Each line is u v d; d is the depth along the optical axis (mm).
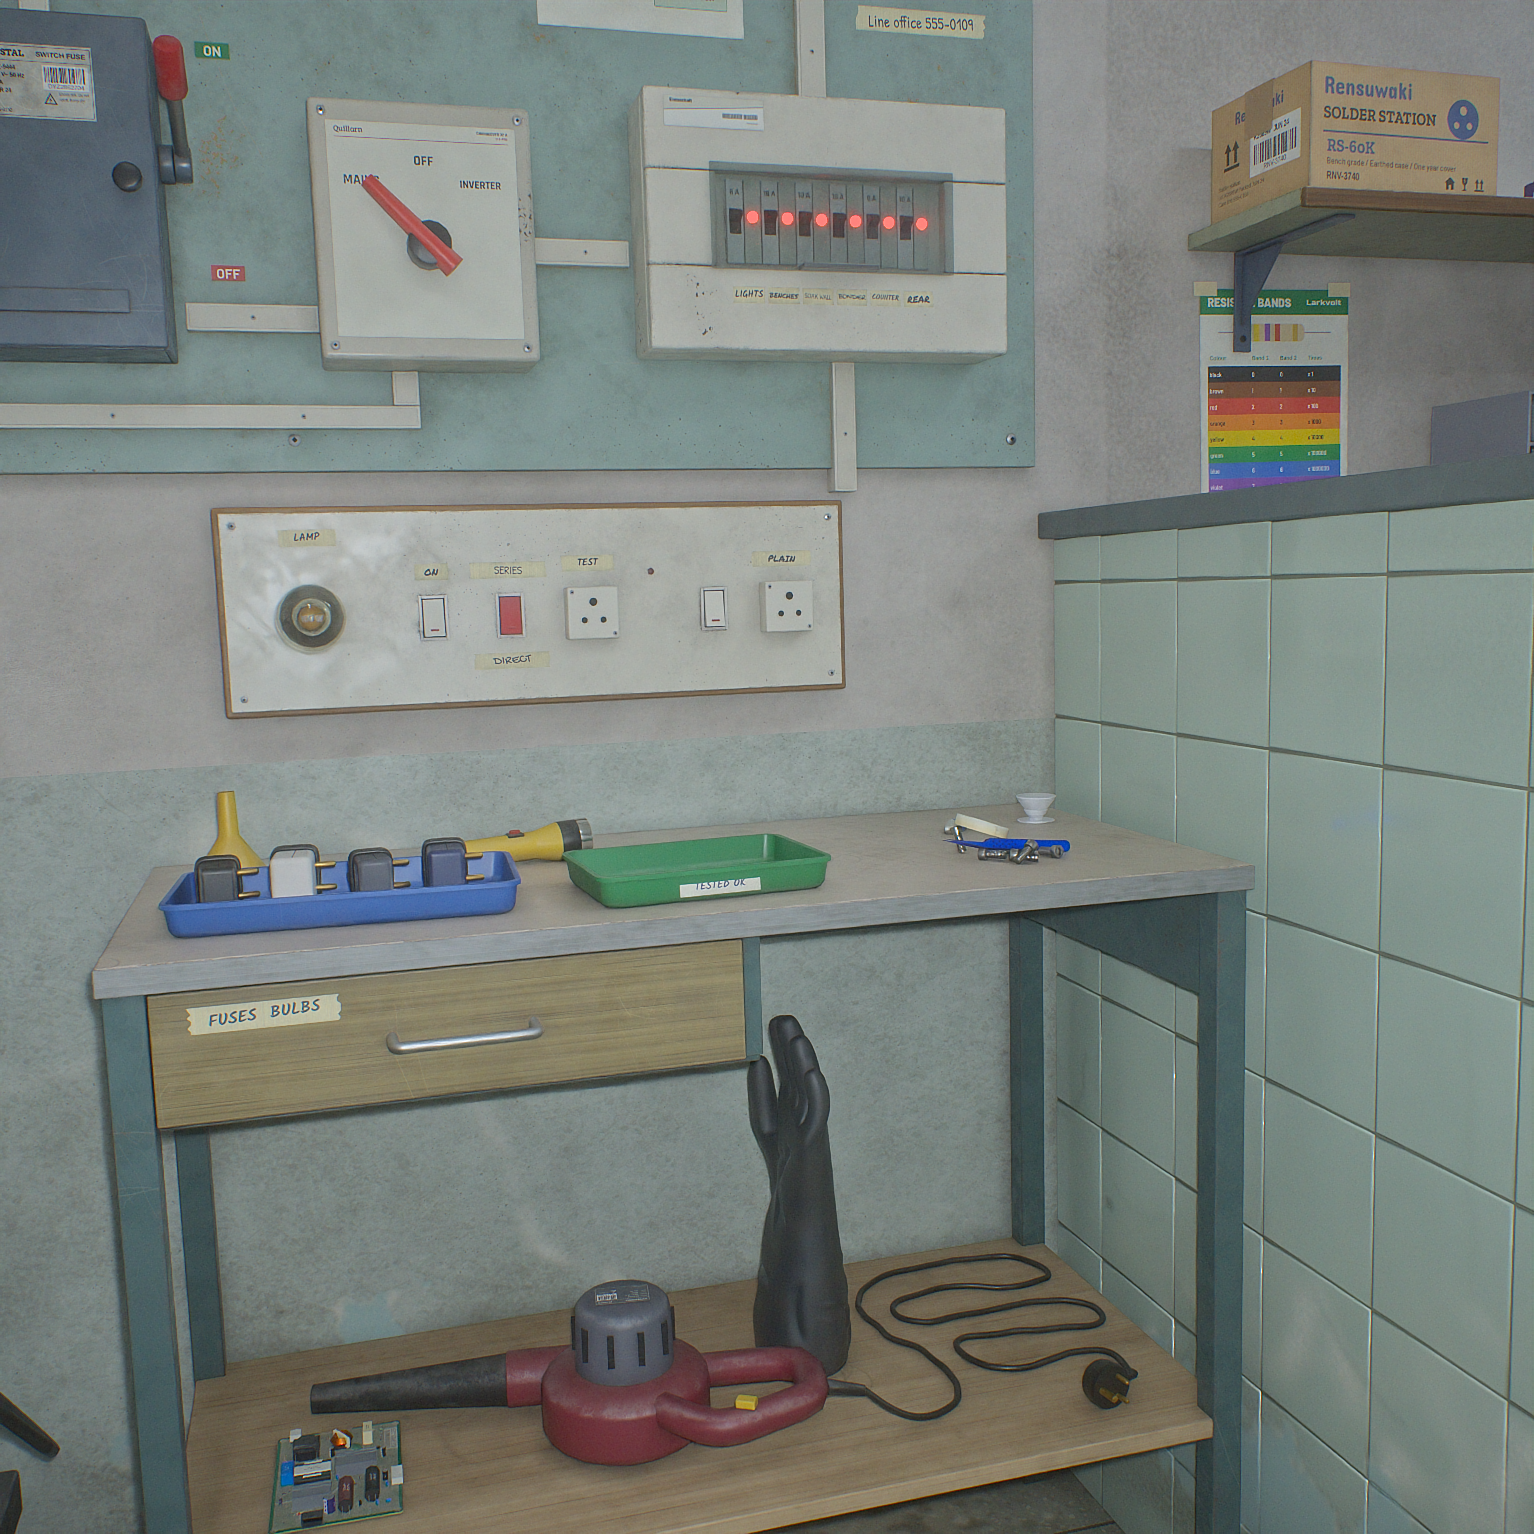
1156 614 1532
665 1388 1363
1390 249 1763
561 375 1539
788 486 1640
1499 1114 1121
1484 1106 1135
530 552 1518
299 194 1451
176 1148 1502
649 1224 1689
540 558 1521
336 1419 1452
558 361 1537
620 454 1565
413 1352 1576
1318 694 1292
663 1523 1275
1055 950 1795
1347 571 1246
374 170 1388
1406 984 1209
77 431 1420
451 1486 1337
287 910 1181
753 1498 1306
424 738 1561
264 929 1182
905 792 1718
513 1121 1633
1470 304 1856
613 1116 1664
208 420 1439
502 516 1506
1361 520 1225
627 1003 1200
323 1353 1580
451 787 1574
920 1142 1773
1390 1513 1270
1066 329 1710
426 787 1567
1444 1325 1192
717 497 1619
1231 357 1771
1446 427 1805
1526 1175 1099
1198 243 1716
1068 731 1729
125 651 1472
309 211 1456
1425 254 1798
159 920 1242
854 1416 1430
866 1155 1755
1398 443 1849
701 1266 1713
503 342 1438
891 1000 1742
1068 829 1559
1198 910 1380
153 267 1339
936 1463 1350
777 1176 1533
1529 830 1075
